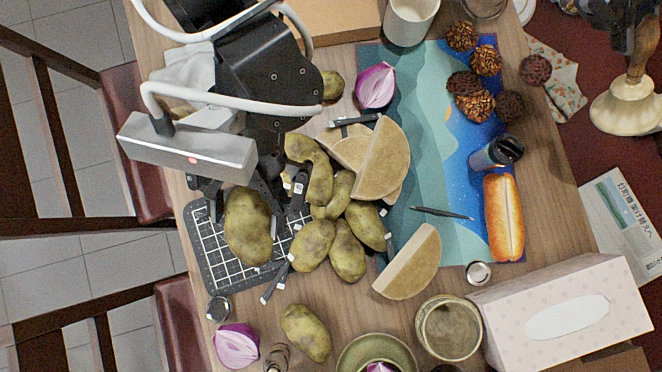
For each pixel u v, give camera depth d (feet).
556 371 2.008
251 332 2.079
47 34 4.880
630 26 1.406
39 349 2.118
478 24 2.408
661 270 3.174
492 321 1.965
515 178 2.304
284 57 0.879
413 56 2.378
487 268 2.221
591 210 3.223
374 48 2.384
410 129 2.334
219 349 2.055
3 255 4.615
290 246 2.239
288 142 2.186
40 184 4.697
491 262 2.257
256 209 1.512
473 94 2.282
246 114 1.126
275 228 1.477
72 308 2.370
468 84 2.272
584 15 1.386
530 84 2.352
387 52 2.381
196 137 0.874
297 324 2.080
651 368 3.122
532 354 1.949
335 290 2.254
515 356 1.948
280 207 1.406
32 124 4.769
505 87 2.369
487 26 2.407
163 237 4.632
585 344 1.953
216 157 0.849
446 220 2.281
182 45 2.399
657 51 3.101
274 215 1.440
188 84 2.302
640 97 1.626
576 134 3.308
